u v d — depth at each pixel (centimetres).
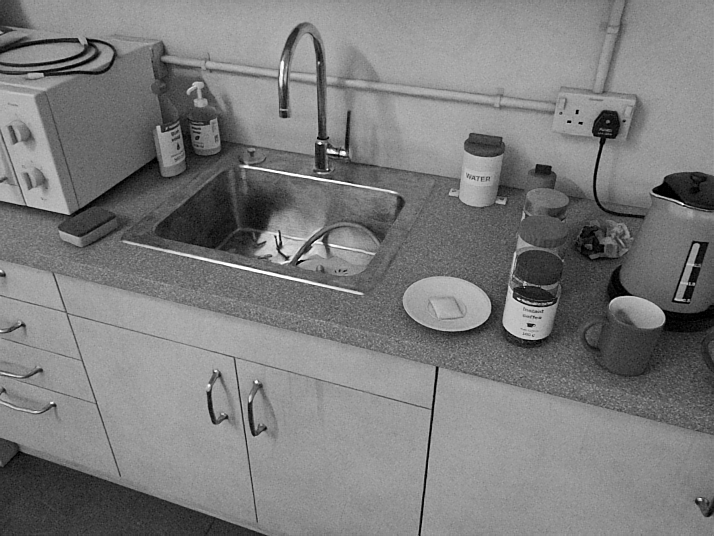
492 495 120.9
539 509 118.4
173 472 157.4
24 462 190.6
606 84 126.7
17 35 142.2
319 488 139.5
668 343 101.2
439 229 129.6
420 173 150.6
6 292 139.2
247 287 112.9
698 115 124.2
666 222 98.1
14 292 138.2
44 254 121.3
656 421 98.1
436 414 114.0
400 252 122.5
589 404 100.8
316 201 150.8
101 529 172.6
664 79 122.8
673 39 118.6
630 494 108.4
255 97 155.8
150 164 153.8
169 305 122.9
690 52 118.8
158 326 127.7
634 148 131.6
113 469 167.1
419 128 145.4
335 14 137.7
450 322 103.9
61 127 123.6
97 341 137.8
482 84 135.0
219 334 122.6
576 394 95.5
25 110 118.7
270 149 161.5
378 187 144.2
